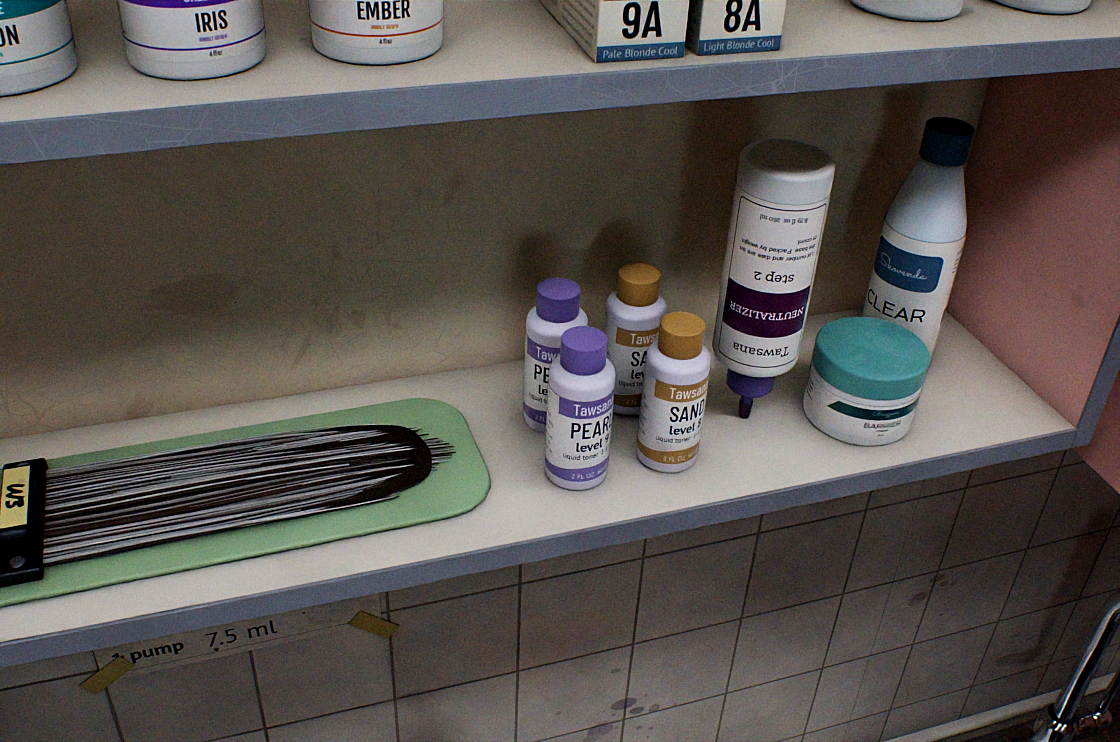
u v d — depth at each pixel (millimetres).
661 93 488
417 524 630
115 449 664
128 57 455
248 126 437
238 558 598
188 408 706
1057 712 1180
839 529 989
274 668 860
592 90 476
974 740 1254
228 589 582
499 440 695
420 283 709
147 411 697
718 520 663
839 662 1115
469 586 877
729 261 650
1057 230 721
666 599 966
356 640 871
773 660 1074
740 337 664
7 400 661
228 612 579
